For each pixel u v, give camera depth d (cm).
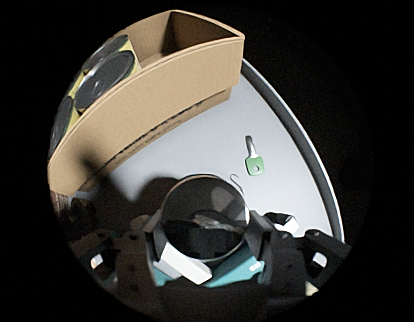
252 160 17.3
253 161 17.3
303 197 16.9
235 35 9.0
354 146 116.2
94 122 7.8
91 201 15.6
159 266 14.7
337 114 122.4
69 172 8.7
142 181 16.6
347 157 112.3
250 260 12.0
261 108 18.9
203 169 17.1
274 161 17.6
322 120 118.0
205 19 9.5
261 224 7.8
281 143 18.1
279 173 17.3
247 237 9.5
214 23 9.3
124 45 10.0
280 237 6.0
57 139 7.3
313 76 132.0
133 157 17.1
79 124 6.8
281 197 16.8
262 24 158.5
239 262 12.5
